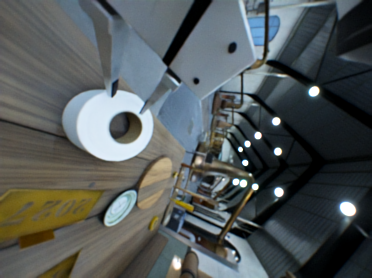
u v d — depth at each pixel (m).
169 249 0.528
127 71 0.908
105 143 0.153
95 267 0.224
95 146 0.139
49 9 0.097
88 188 0.179
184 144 3.367
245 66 0.066
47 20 0.097
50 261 0.141
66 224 0.154
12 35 0.082
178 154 0.662
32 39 0.092
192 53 0.063
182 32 0.051
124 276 0.322
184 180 4.664
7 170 0.095
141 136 0.229
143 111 0.139
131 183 0.292
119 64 0.092
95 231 0.208
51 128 0.120
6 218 0.098
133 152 0.216
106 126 0.149
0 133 0.088
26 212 0.111
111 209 0.231
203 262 0.513
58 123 0.126
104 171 0.204
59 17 0.104
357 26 0.060
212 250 2.856
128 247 0.339
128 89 0.215
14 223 0.105
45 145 0.118
